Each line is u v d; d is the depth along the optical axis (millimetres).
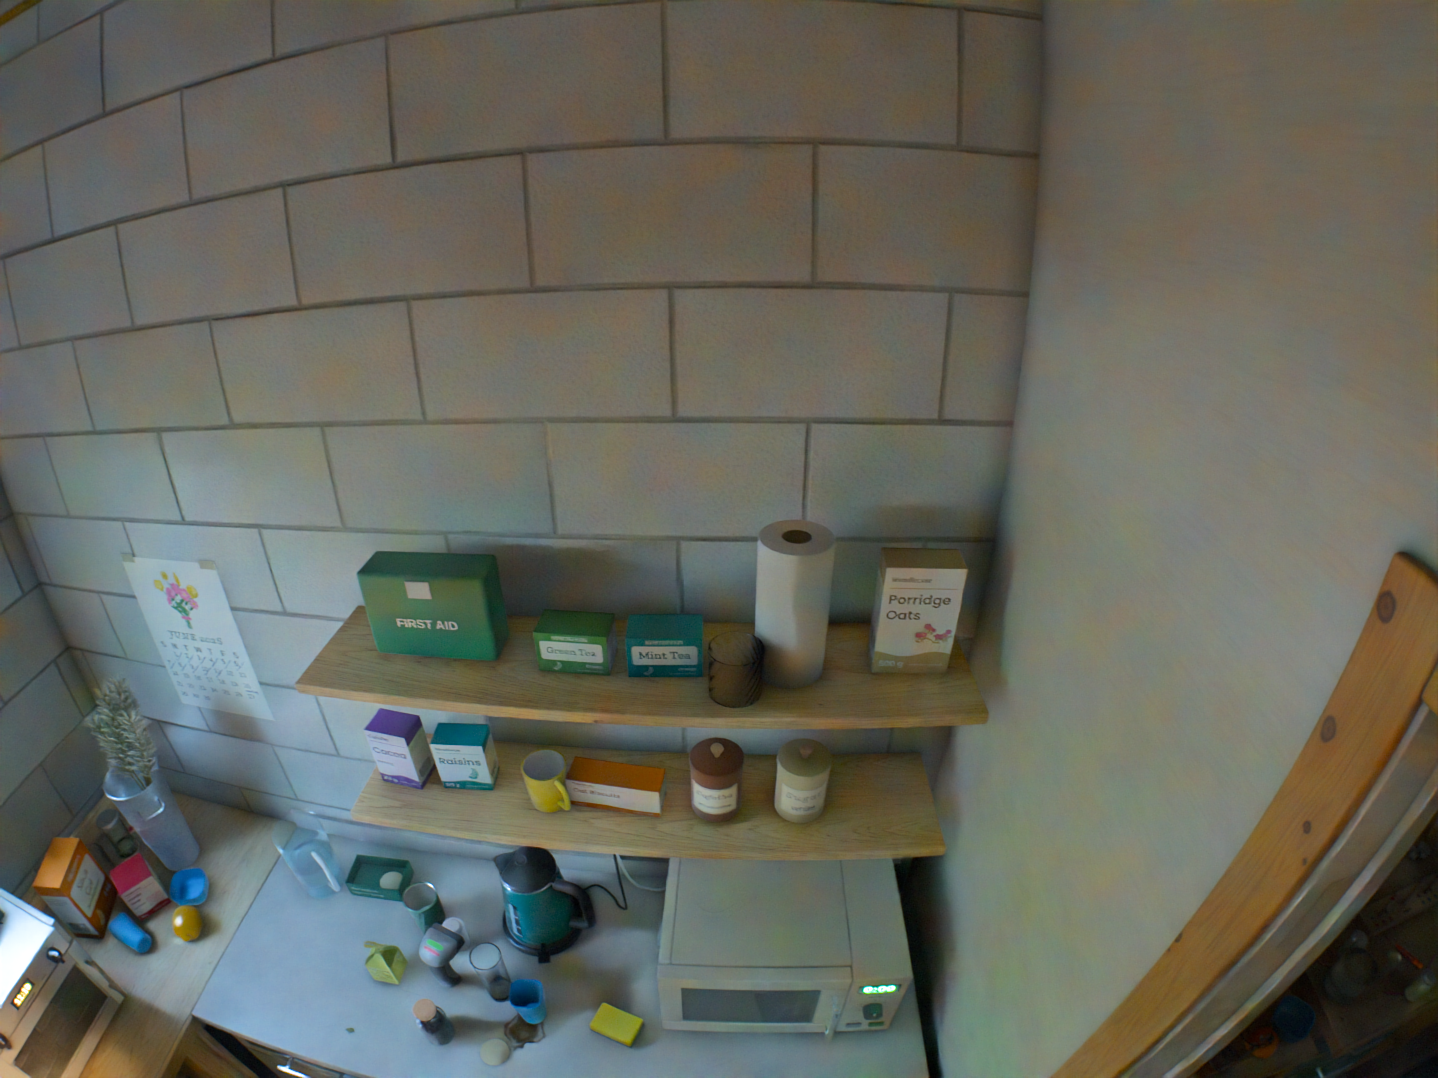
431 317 982
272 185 908
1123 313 652
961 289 910
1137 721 604
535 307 967
